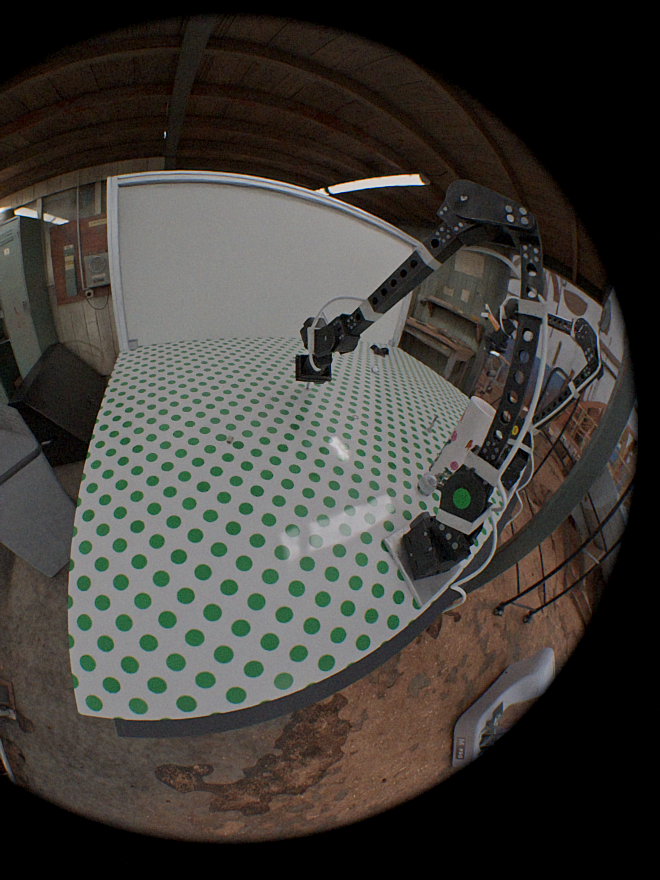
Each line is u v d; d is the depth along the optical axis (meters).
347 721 0.342
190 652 0.211
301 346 1.043
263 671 0.191
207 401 0.643
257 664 0.200
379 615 0.232
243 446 0.513
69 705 0.336
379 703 0.369
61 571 0.836
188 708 0.146
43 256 1.366
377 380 0.828
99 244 1.498
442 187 0.672
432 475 0.402
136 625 0.231
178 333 0.995
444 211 0.128
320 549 0.332
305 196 0.658
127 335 0.922
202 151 1.071
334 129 0.536
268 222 0.754
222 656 0.209
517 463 0.327
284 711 0.143
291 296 0.999
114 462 0.458
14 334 1.399
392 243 0.859
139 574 0.291
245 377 0.761
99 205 1.272
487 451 0.181
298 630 0.234
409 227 1.831
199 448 0.503
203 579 0.295
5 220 0.816
